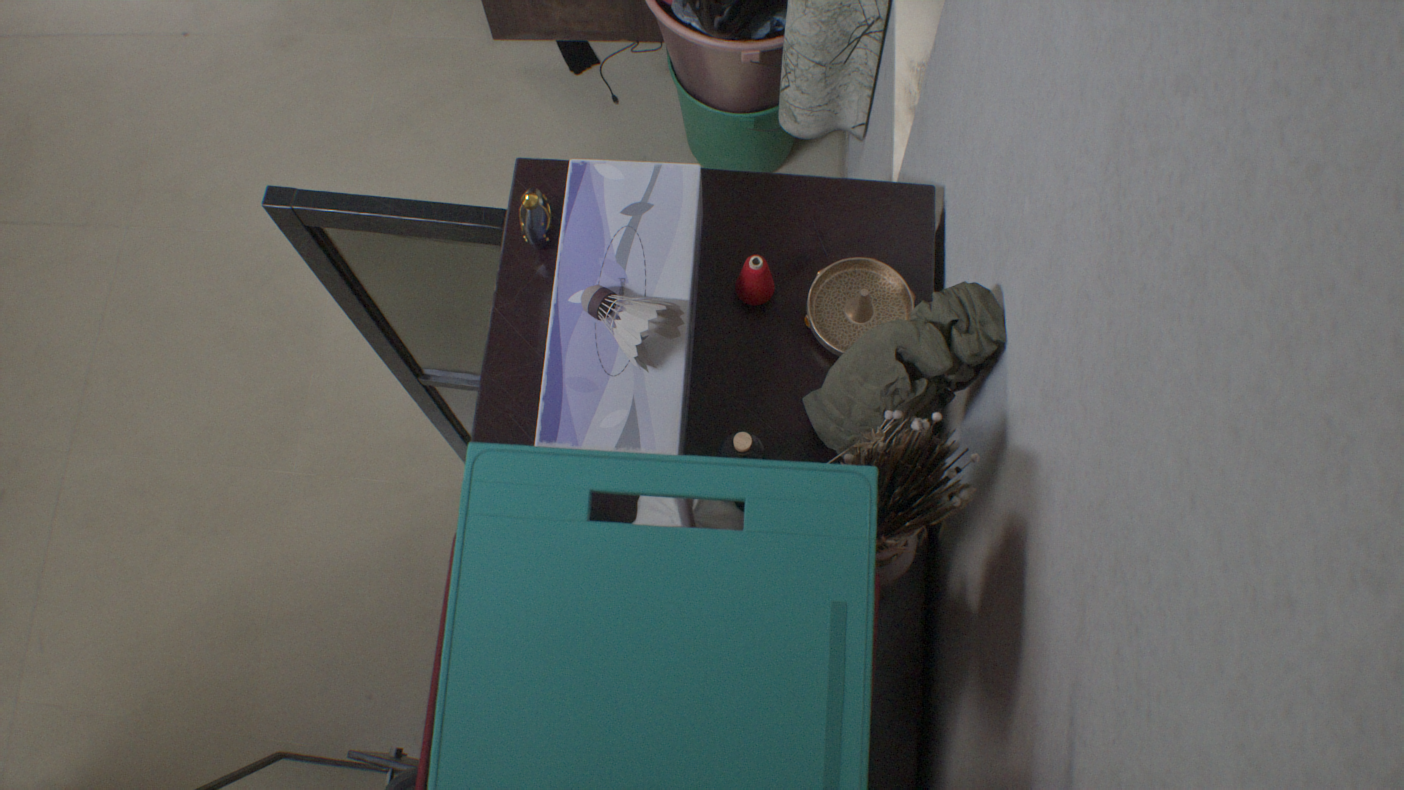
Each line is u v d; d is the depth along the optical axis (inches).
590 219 40.16
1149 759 17.95
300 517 99.89
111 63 116.33
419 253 107.93
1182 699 16.84
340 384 103.85
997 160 34.92
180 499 100.57
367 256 107.96
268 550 98.97
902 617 39.47
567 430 37.71
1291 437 13.97
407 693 94.87
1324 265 13.31
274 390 103.78
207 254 108.47
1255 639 14.49
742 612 22.53
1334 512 12.65
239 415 103.06
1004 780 27.73
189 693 94.95
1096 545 22.14
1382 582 11.41
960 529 37.02
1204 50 17.66
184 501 100.51
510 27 110.70
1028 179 30.45
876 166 76.48
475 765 21.65
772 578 22.73
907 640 39.21
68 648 96.25
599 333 38.78
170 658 95.94
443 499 100.24
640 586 22.73
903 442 28.95
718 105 95.47
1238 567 15.29
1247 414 15.42
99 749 93.37
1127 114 21.79
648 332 38.73
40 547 99.26
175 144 112.67
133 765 92.94
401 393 103.46
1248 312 15.60
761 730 21.79
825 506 23.18
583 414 37.88
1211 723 15.63
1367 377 12.10
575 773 21.58
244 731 93.89
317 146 112.05
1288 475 13.97
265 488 100.80
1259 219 15.35
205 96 114.46
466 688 22.13
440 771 21.62
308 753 93.29
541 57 114.78
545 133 111.85
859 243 44.04
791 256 43.91
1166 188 19.36
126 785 92.38
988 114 36.80
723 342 42.83
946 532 39.61
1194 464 17.31
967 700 33.34
